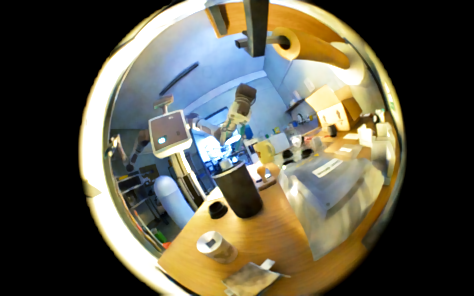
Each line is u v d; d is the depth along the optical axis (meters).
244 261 0.061
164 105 0.467
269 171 0.354
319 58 0.074
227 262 0.060
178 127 0.505
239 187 0.155
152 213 1.173
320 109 0.417
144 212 0.919
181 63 0.896
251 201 0.160
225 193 0.158
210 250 0.063
